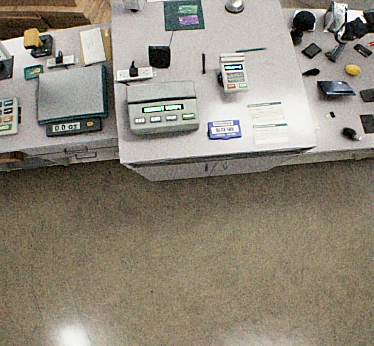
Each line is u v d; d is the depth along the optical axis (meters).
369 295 2.315
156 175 1.968
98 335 2.297
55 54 1.632
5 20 1.832
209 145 1.358
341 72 1.586
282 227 2.395
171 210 2.418
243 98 1.382
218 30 1.426
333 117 1.544
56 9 1.713
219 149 1.355
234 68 1.290
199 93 1.386
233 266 2.362
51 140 1.571
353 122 1.551
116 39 1.425
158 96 1.262
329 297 2.320
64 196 2.436
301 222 2.398
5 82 1.616
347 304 2.309
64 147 1.660
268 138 1.359
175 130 1.340
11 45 1.646
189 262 2.369
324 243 2.375
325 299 2.318
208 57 1.408
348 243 2.372
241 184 2.437
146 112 1.269
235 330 2.297
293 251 2.371
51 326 2.305
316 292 2.327
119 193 2.436
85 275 2.360
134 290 2.344
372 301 2.307
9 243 2.392
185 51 1.413
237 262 2.365
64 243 2.391
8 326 2.302
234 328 2.299
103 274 2.360
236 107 1.377
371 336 2.266
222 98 1.383
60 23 1.866
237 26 1.429
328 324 2.290
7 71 1.616
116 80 1.398
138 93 1.264
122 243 2.390
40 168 2.465
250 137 1.361
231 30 1.426
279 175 2.443
